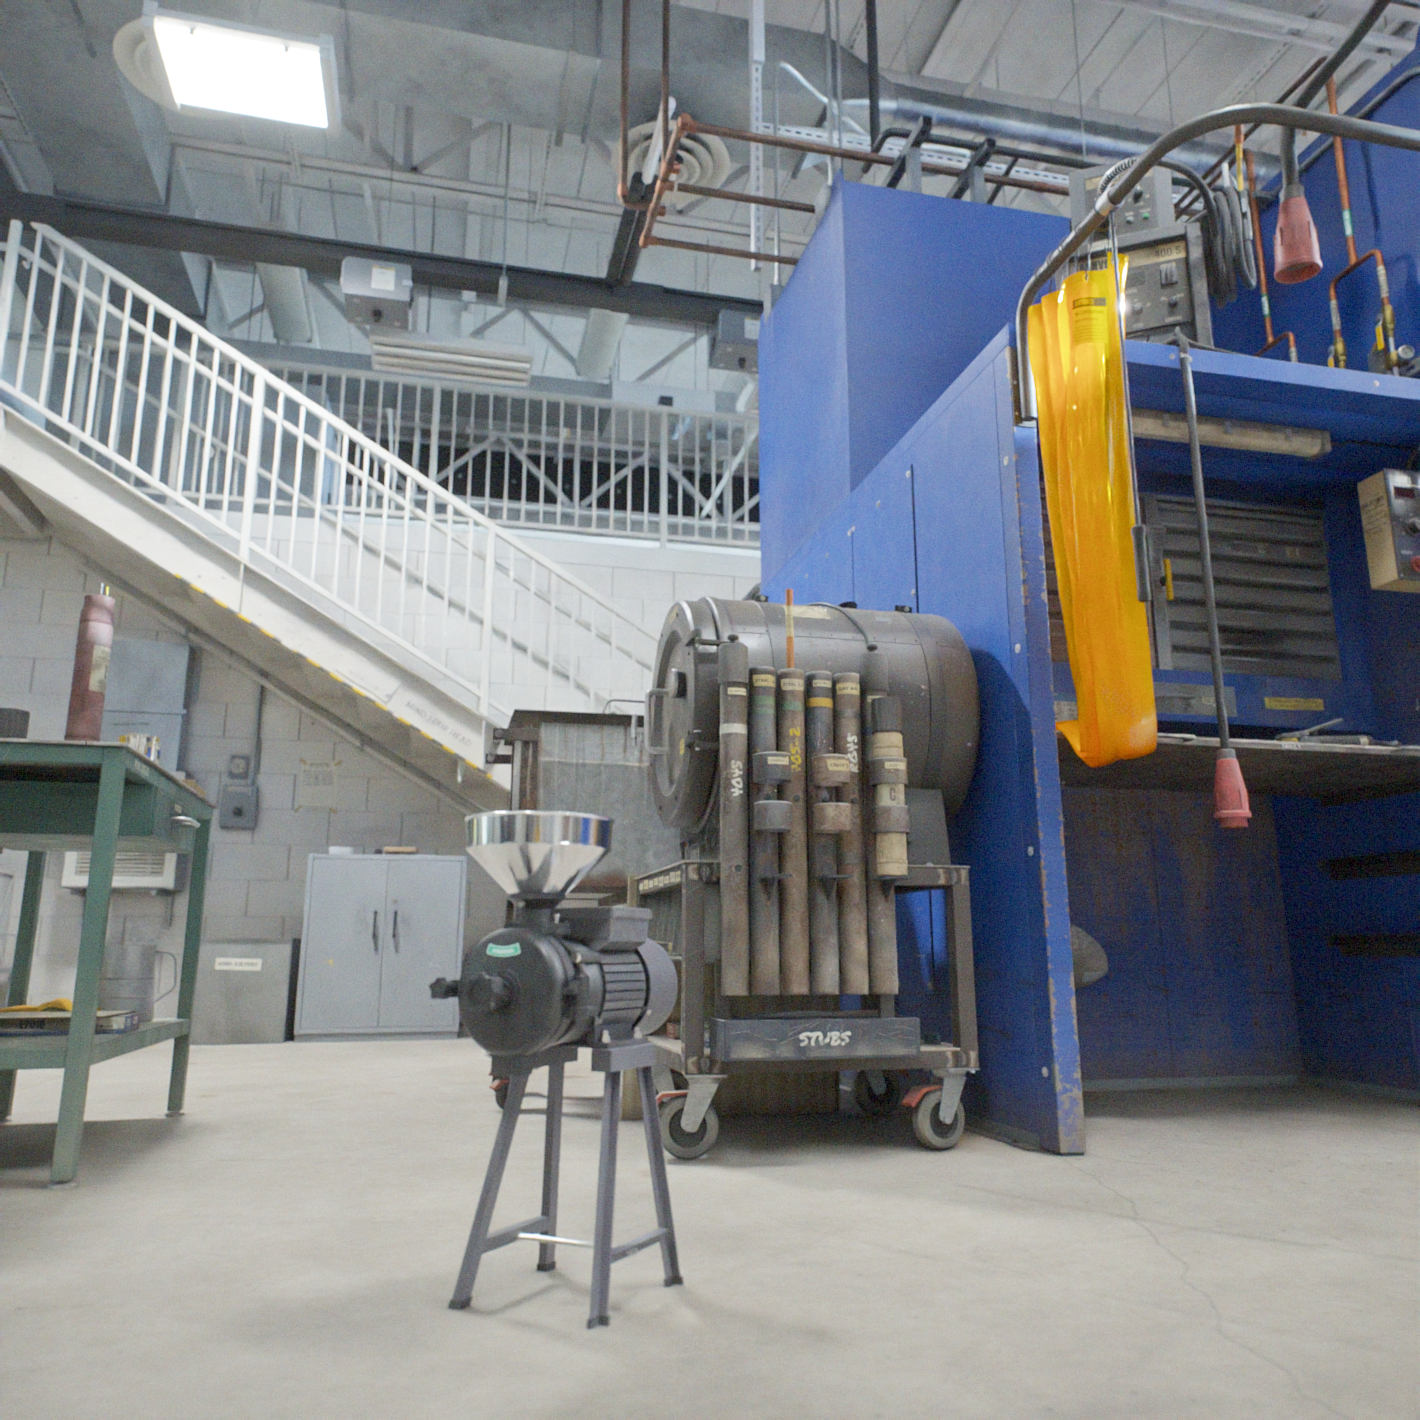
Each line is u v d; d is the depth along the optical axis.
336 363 8.055
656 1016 1.501
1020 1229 1.692
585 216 7.534
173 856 6.058
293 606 5.650
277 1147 2.422
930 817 2.577
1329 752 2.812
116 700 6.240
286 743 6.588
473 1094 3.319
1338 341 3.529
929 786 2.599
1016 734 2.558
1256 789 3.441
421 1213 1.799
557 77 5.708
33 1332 1.248
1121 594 3.315
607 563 7.299
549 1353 1.169
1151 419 3.009
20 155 8.306
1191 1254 1.558
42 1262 1.531
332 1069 4.062
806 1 6.950
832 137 4.286
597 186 8.600
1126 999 3.520
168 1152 2.371
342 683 5.588
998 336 2.749
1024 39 7.243
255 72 4.786
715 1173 2.118
